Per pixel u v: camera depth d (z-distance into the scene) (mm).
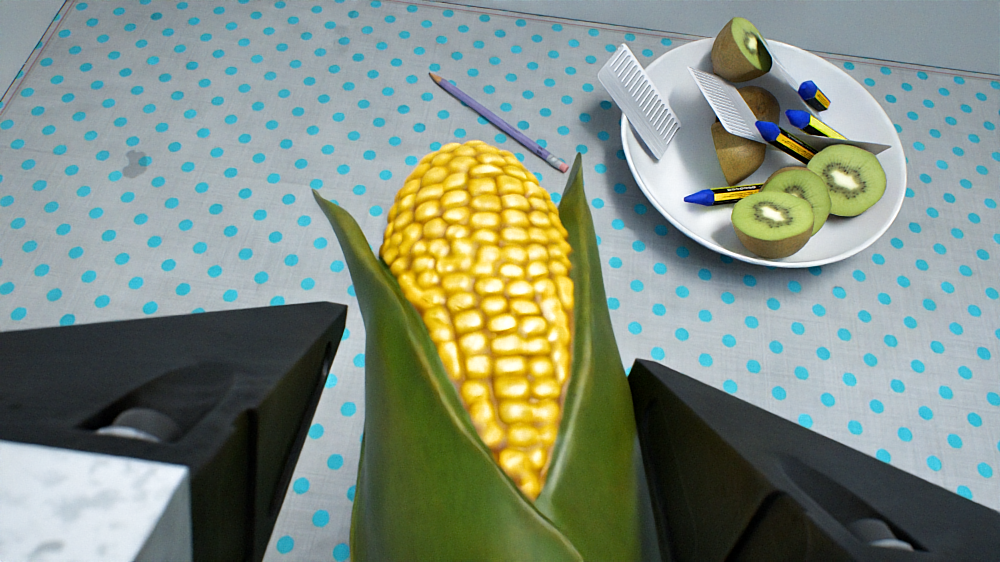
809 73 525
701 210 491
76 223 466
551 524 86
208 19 565
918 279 482
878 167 452
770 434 83
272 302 446
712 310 461
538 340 98
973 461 421
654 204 445
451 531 88
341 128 518
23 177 481
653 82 512
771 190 452
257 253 463
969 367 452
